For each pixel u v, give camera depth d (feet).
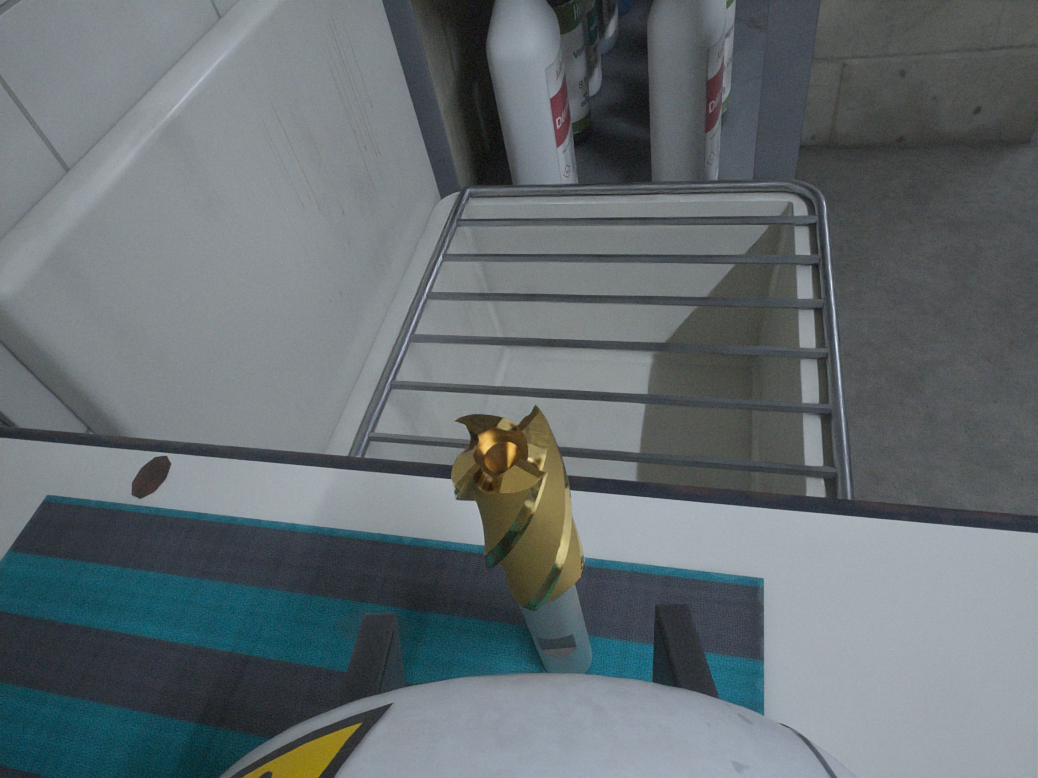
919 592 0.589
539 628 0.501
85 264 1.006
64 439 0.880
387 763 0.185
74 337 0.995
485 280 2.399
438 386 1.685
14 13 0.969
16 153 0.982
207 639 0.663
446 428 2.140
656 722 0.196
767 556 0.630
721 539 0.648
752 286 2.181
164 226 1.145
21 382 1.007
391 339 1.860
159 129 1.128
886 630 0.574
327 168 1.607
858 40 4.646
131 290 1.087
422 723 0.197
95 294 1.025
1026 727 0.516
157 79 1.218
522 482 0.356
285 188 1.457
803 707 0.549
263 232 1.394
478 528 0.699
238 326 1.336
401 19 1.934
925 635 0.567
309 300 1.565
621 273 2.254
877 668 0.557
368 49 1.761
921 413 3.708
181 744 0.605
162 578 0.715
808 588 0.606
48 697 0.654
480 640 0.618
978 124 4.893
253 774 0.202
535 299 1.828
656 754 0.184
